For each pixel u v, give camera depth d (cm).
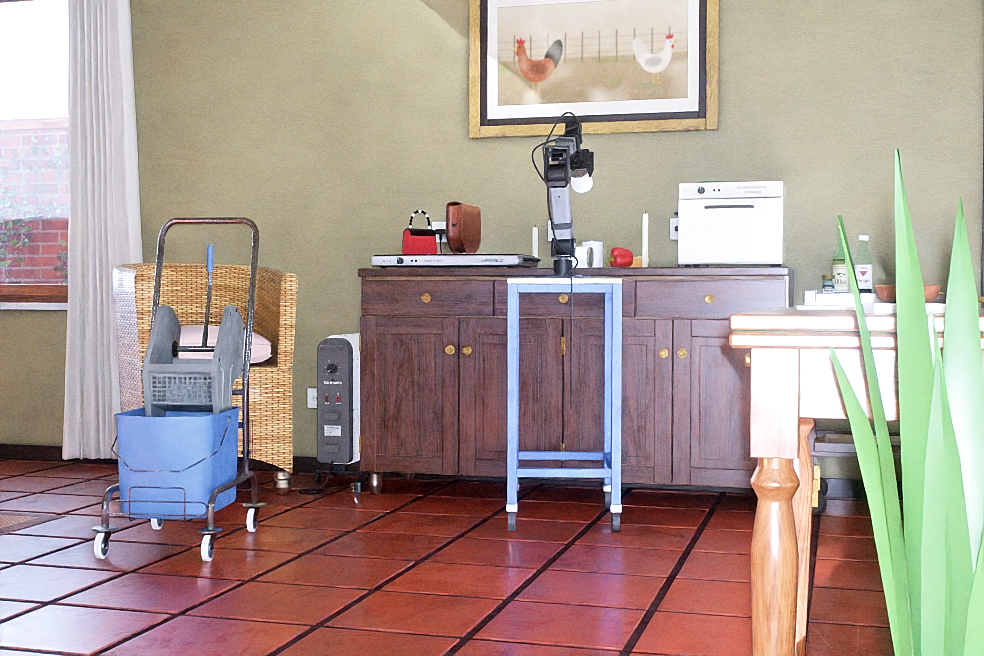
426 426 462.5
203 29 537.7
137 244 536.4
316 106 524.0
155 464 358.3
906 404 113.3
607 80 488.4
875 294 420.5
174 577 333.8
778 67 471.1
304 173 526.3
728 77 476.3
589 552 367.0
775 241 428.5
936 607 112.3
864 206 463.7
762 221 429.6
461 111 506.3
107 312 540.1
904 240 110.9
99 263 538.9
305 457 527.9
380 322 466.2
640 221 487.2
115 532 398.0
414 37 511.1
